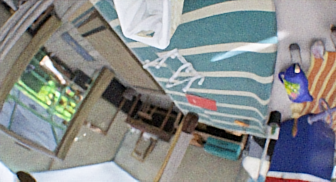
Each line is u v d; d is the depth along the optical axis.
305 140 0.463
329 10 0.176
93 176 2.587
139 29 0.467
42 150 2.036
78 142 2.704
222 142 2.075
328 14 0.186
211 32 0.485
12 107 3.477
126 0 0.370
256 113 0.778
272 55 0.405
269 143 2.071
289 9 0.263
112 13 0.615
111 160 3.430
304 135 0.483
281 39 0.354
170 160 1.398
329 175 0.356
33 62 4.247
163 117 3.514
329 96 0.364
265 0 0.271
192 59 0.670
